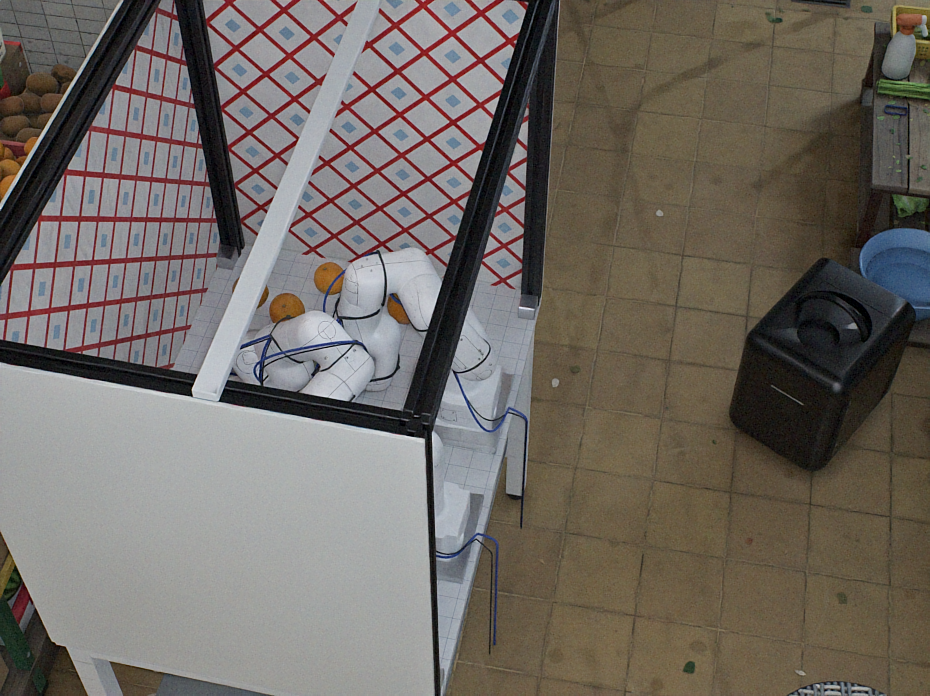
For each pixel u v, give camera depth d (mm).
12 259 2139
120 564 2341
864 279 3645
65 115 2291
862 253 4007
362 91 2819
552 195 4381
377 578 2187
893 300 3600
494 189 2177
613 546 3607
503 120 2287
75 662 2723
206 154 2995
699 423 3842
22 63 3422
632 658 3414
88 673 2749
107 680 2800
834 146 4505
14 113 3300
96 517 2238
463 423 2892
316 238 3179
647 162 4467
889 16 4902
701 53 4790
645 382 3929
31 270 2298
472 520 2768
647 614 3487
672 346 4008
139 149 2653
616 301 4113
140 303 2787
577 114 4608
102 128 2475
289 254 3232
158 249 2834
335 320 2481
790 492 3702
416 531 2058
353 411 1921
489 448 2877
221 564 2264
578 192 4388
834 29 4862
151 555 2293
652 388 3916
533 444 3804
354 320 2586
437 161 2918
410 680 2428
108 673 2799
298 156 2203
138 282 2759
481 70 2712
